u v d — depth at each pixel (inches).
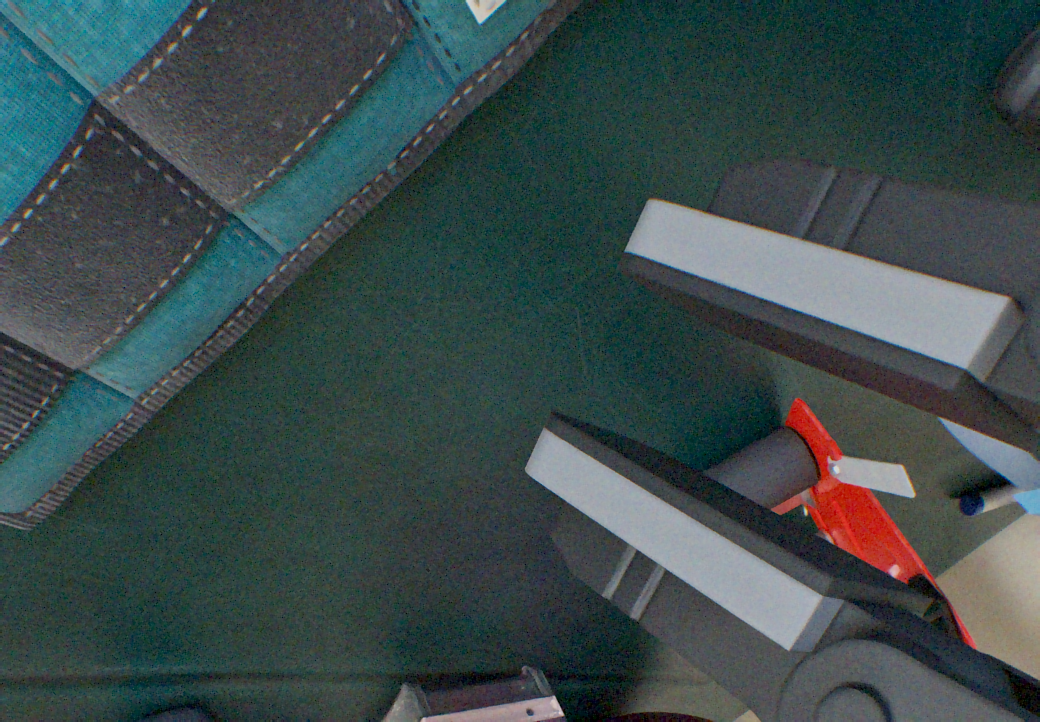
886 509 22.30
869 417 17.73
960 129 11.97
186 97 7.11
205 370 10.08
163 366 9.37
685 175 10.60
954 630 13.49
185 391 10.21
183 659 14.85
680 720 24.48
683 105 9.77
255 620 14.77
